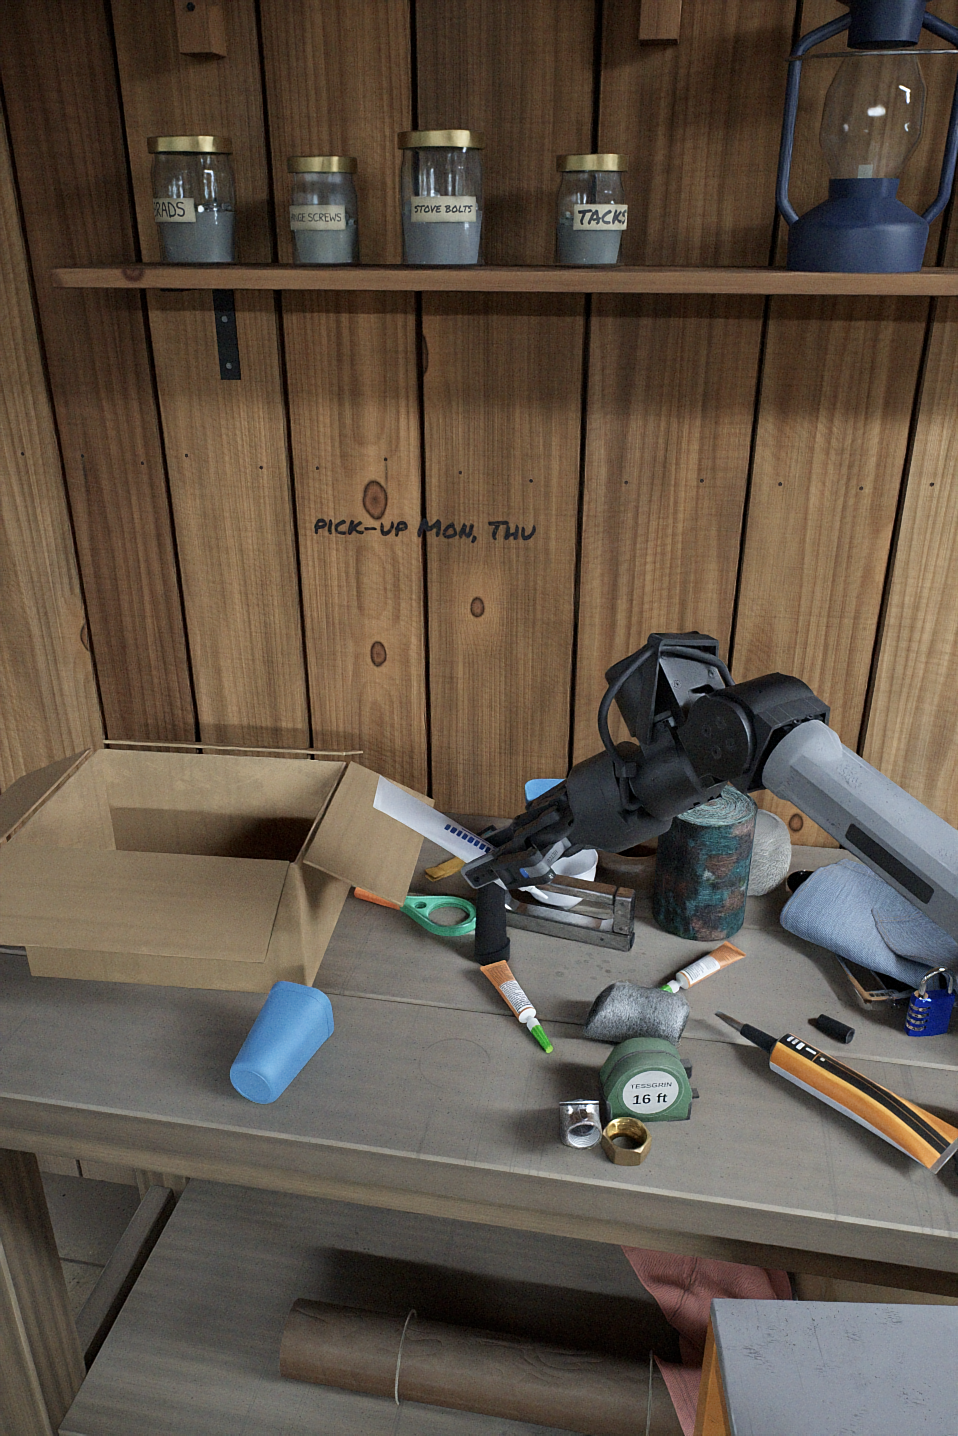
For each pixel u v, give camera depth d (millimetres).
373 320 1220
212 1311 1449
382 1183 938
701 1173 899
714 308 1149
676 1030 996
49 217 1239
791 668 1299
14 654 1496
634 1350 1399
